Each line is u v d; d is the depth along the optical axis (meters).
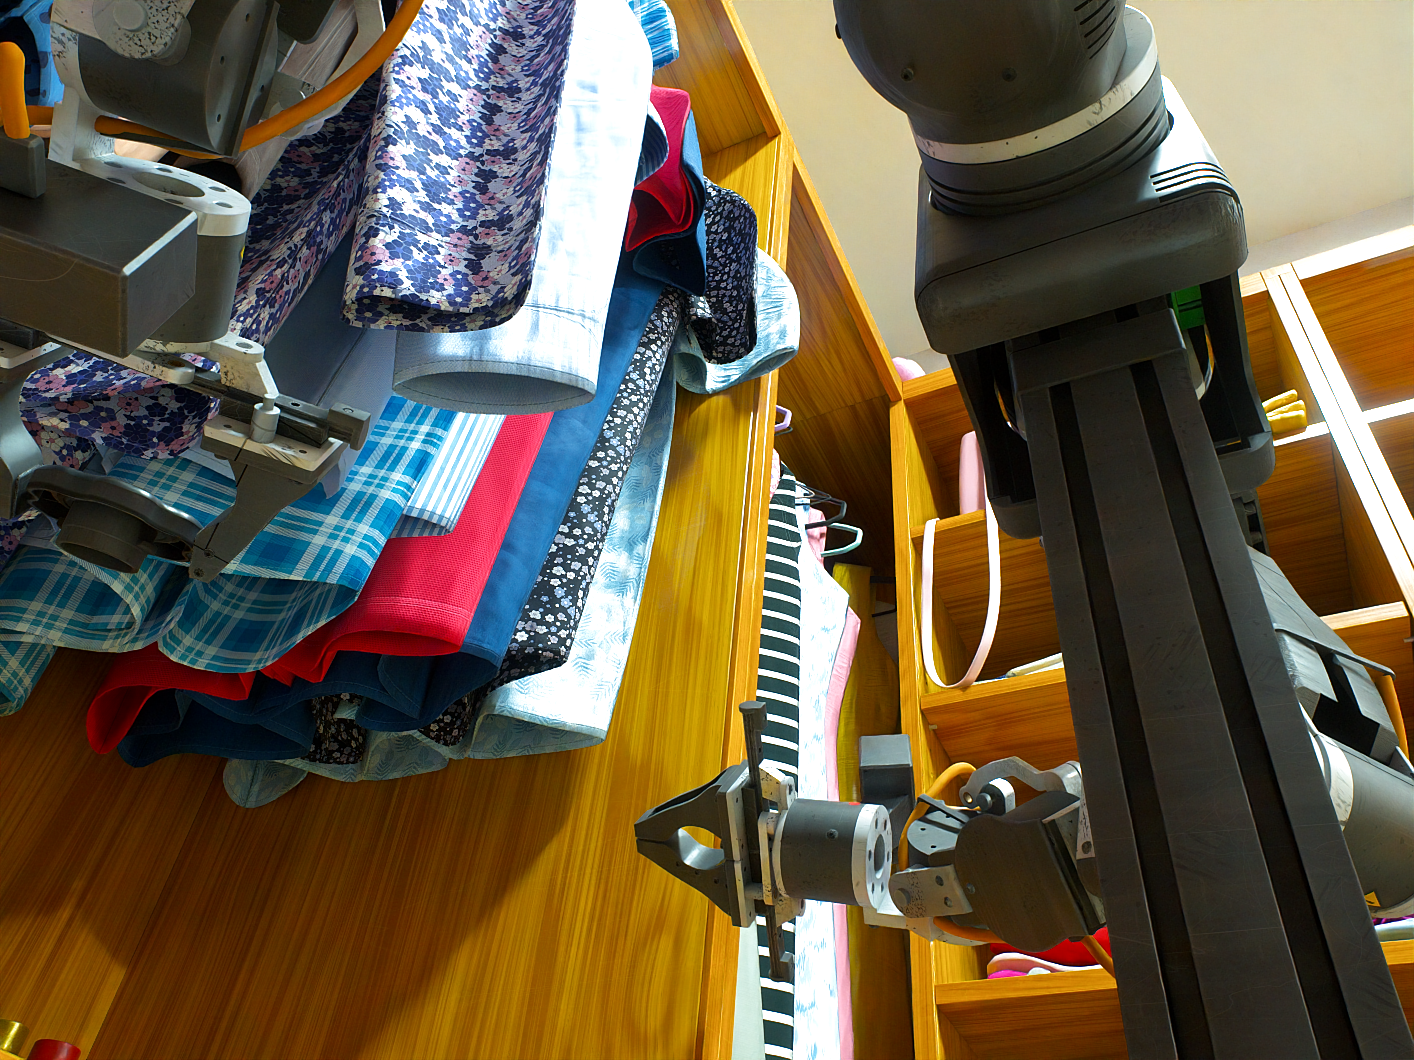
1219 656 0.343
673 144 1.086
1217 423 0.522
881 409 1.764
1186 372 0.414
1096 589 0.378
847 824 0.629
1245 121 2.018
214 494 0.645
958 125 0.434
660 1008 0.692
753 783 0.656
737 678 0.849
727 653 0.865
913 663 1.375
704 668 0.866
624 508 0.987
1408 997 0.991
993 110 0.421
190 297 0.380
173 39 0.360
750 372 1.102
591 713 0.848
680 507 1.012
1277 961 0.273
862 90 2.034
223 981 0.874
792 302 1.122
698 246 1.005
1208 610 0.355
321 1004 0.815
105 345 0.346
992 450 0.558
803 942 1.133
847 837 0.624
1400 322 1.574
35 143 0.332
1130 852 0.305
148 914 0.963
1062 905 0.506
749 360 1.103
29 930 0.870
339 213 0.669
